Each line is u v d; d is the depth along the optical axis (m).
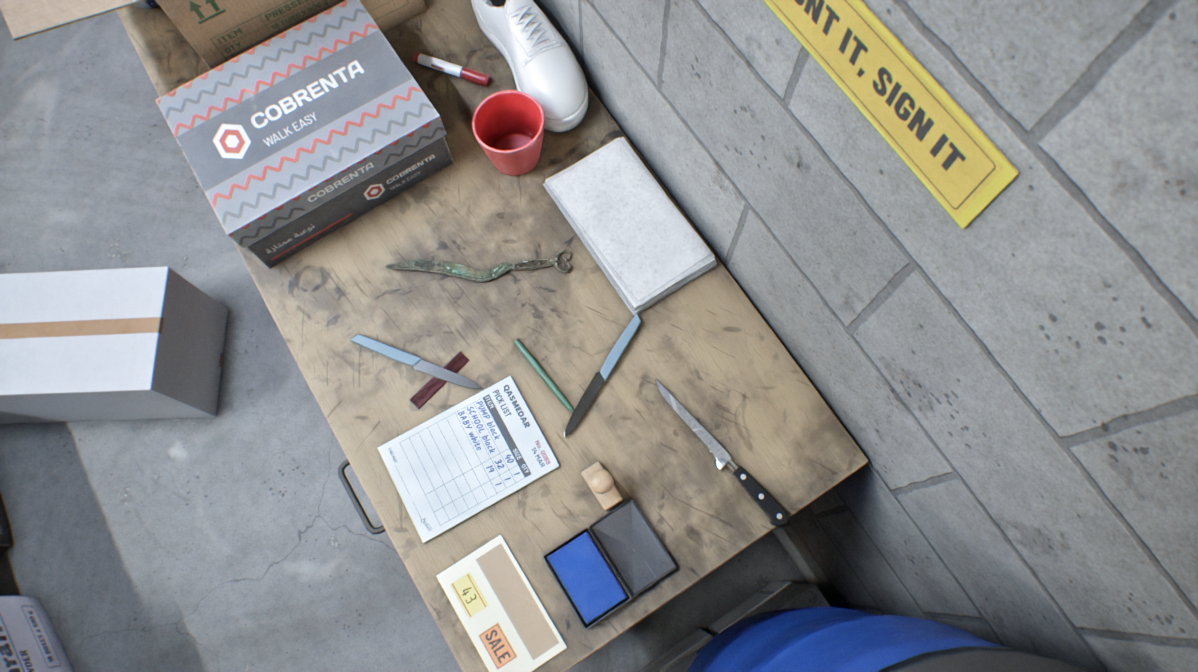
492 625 0.976
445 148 1.145
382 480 1.037
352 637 1.769
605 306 1.118
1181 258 0.449
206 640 1.764
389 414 1.066
